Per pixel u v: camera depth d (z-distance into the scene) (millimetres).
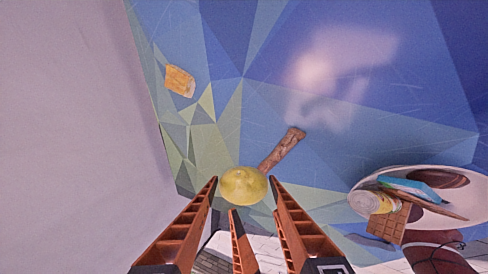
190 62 452
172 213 1422
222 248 4781
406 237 515
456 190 355
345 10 283
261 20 335
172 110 603
